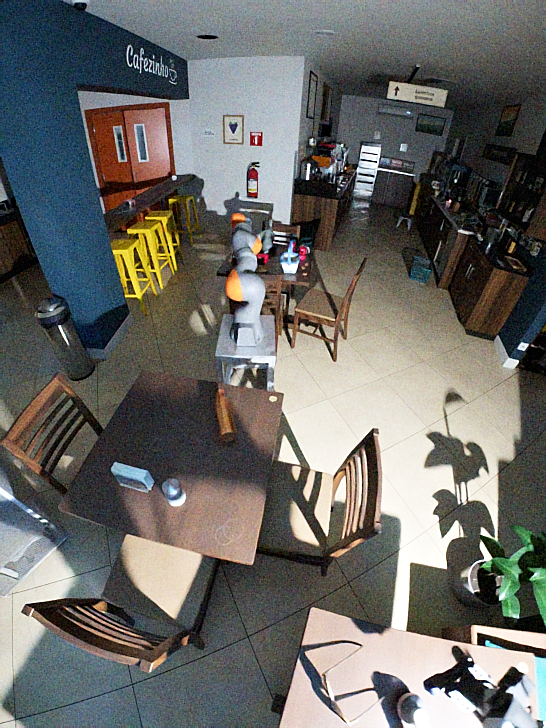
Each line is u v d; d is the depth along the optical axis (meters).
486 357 2.927
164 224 3.608
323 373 2.637
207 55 3.171
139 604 0.956
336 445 2.086
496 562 1.072
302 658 0.682
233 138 4.027
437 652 0.677
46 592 1.232
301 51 2.875
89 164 1.998
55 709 0.861
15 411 2.096
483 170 4.094
